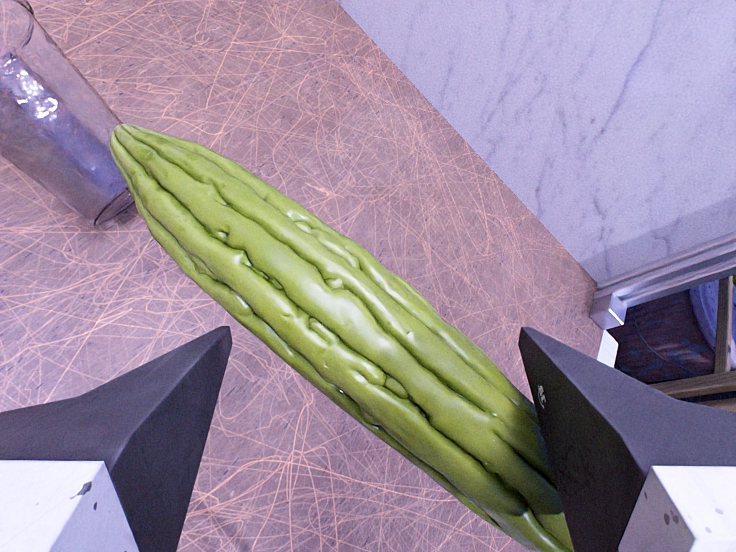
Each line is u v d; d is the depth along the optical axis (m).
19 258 0.274
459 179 0.520
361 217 0.425
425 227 0.464
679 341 1.693
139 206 0.128
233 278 0.114
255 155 0.388
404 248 0.439
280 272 0.112
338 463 0.331
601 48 0.427
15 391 0.252
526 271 0.524
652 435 0.077
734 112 0.410
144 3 0.384
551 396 0.108
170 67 0.375
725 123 0.418
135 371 0.102
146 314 0.300
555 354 0.111
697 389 0.849
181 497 0.099
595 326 0.557
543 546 0.119
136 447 0.080
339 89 0.470
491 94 0.503
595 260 0.573
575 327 0.535
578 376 0.099
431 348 0.114
